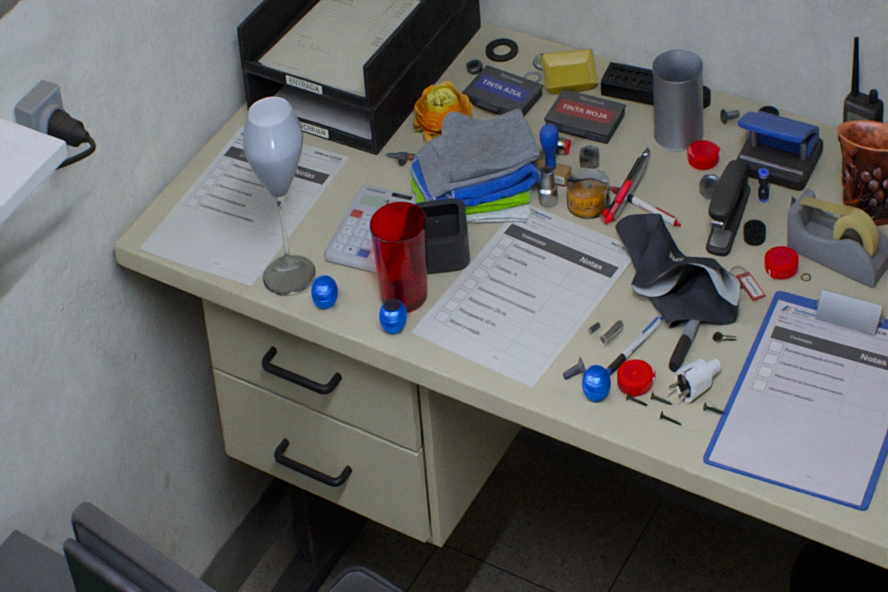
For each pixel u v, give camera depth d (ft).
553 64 10.599
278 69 10.400
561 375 8.894
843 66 9.866
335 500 10.052
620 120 10.198
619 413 8.683
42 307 9.617
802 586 10.257
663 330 9.041
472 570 11.691
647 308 9.161
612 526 11.830
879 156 9.220
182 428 10.900
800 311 9.013
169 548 11.018
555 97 10.429
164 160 10.264
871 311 8.896
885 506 8.122
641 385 8.724
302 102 10.588
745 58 10.182
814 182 9.708
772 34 10.022
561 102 10.292
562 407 8.746
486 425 10.017
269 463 10.220
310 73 10.345
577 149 10.086
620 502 11.965
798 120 10.085
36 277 9.530
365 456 9.762
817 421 8.498
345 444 9.806
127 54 9.812
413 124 10.379
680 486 8.466
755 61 10.156
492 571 11.670
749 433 8.488
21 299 9.462
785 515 8.202
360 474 9.847
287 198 10.027
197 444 11.063
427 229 9.585
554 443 12.261
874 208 9.353
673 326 9.028
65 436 9.981
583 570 11.603
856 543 8.050
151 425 10.633
